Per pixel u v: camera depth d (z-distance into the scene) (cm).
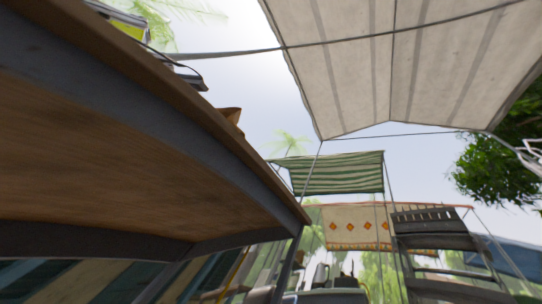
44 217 52.8
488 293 98.5
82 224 57.3
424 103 264.2
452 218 120.9
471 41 194.9
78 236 57.5
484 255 107.5
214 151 36.1
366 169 366.7
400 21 210.3
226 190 52.1
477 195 589.7
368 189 394.0
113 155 39.4
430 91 245.6
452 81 223.6
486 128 256.4
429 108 266.1
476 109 242.6
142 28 58.6
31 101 31.1
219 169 37.0
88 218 55.5
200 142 33.9
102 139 36.3
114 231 61.5
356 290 152.1
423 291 113.9
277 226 74.2
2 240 51.6
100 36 24.5
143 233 66.2
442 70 221.0
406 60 232.7
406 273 121.8
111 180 45.1
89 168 41.8
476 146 490.9
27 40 23.6
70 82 24.6
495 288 1580.6
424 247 141.4
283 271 61.4
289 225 62.9
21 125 34.0
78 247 57.7
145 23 59.7
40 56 23.8
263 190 49.3
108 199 50.3
